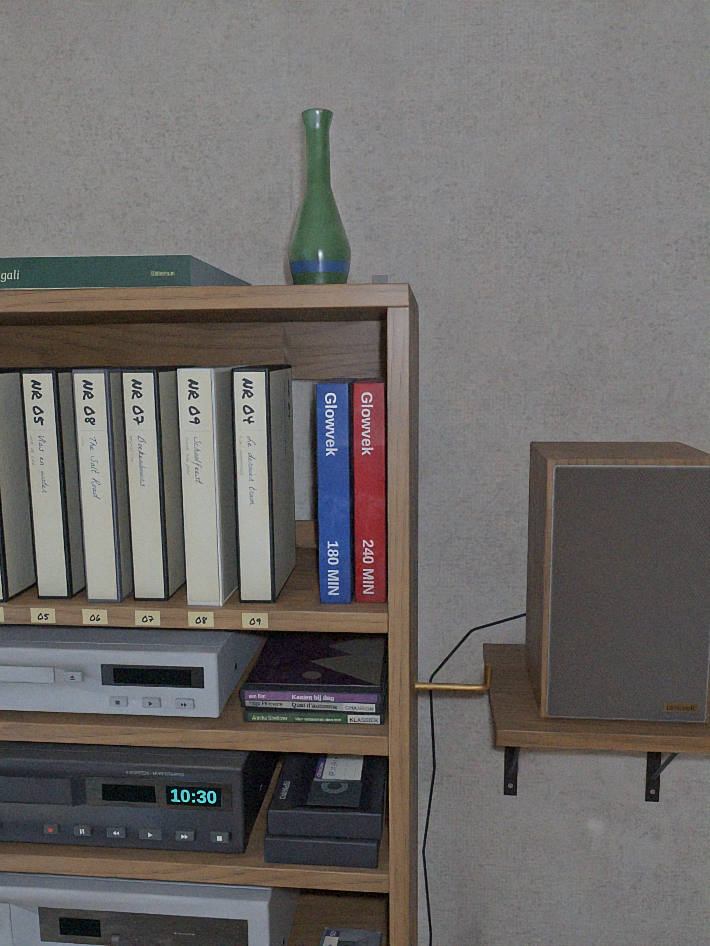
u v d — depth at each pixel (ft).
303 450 3.489
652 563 2.660
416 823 3.213
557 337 3.309
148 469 2.261
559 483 2.649
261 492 2.239
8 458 2.328
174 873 2.393
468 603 3.524
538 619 2.877
